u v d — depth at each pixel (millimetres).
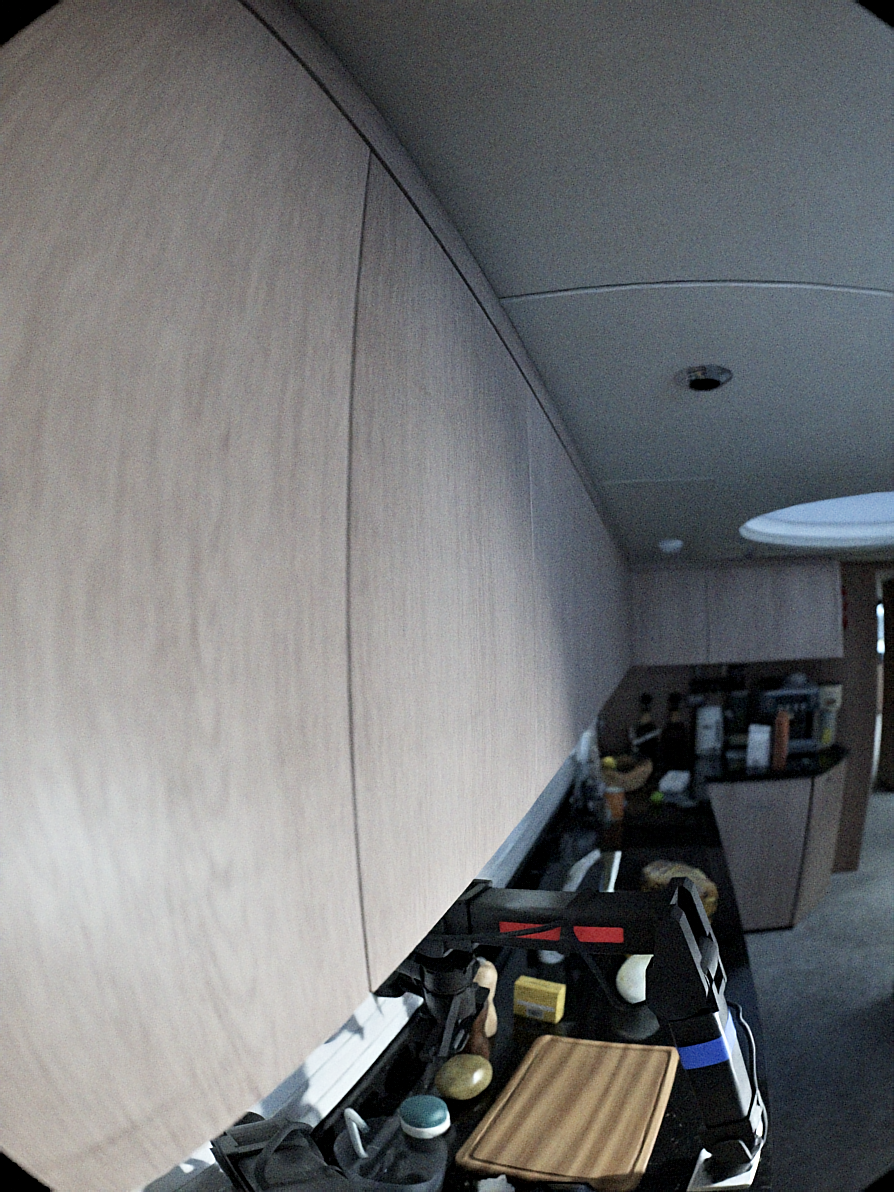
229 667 181
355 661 263
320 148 222
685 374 710
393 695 299
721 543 2294
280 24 165
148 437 147
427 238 364
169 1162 94
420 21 198
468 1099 604
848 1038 1245
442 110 285
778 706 2616
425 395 354
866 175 261
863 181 270
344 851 242
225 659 180
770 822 2331
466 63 238
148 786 142
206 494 172
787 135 254
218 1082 135
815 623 2600
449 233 411
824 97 197
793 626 2642
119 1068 99
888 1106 721
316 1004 203
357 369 270
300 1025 189
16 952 84
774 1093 1111
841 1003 1493
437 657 360
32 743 106
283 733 208
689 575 2839
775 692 2636
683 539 2202
